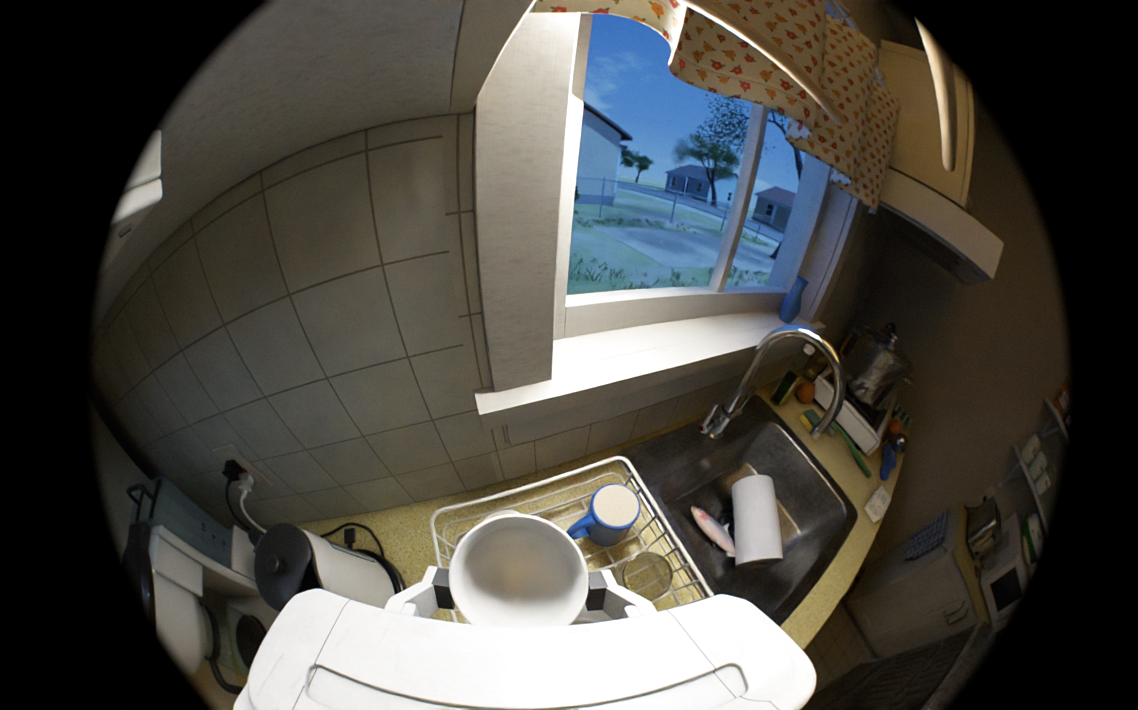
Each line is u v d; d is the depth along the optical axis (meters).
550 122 0.171
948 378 0.526
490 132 0.161
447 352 0.296
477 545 0.132
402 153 0.149
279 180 0.099
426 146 0.154
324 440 0.281
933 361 0.607
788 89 0.140
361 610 0.062
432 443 0.376
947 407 0.537
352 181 0.142
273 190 0.101
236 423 0.185
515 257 0.248
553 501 0.501
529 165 0.194
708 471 0.692
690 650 0.066
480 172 0.182
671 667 0.059
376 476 0.368
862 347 0.601
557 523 0.469
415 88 0.072
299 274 0.162
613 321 0.471
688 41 0.138
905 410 0.792
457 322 0.279
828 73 0.134
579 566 0.126
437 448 0.387
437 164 0.170
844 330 1.002
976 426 0.351
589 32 0.149
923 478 0.655
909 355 0.743
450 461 0.419
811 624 0.284
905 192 0.270
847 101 0.151
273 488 0.272
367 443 0.321
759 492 0.594
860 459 0.568
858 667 0.418
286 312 0.172
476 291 0.266
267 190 0.096
